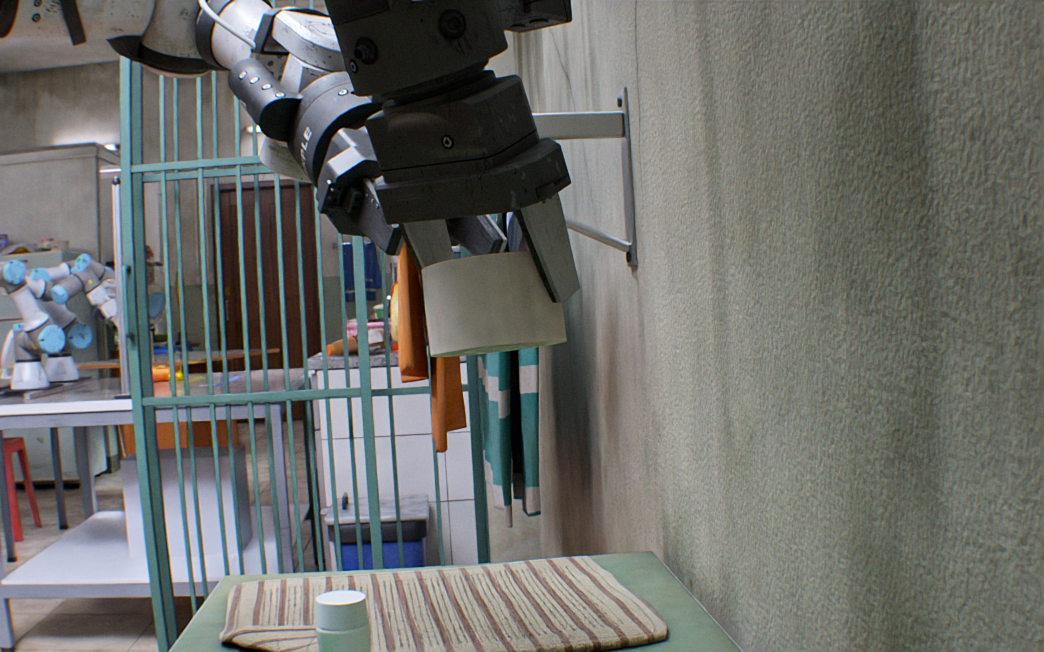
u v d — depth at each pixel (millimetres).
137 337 2430
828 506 620
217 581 2938
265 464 6698
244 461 3424
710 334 881
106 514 3899
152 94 8927
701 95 859
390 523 2746
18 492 5778
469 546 3097
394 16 525
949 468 460
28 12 871
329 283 9122
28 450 5787
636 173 1150
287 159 845
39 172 6363
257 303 9153
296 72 812
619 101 1185
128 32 967
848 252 572
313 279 9190
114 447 6558
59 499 4721
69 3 892
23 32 889
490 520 2561
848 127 557
